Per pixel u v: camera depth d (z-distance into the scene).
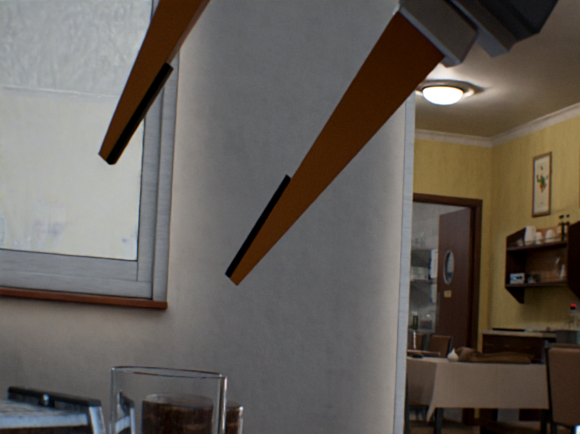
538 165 9.930
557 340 8.419
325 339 2.673
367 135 0.300
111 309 2.546
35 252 2.561
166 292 2.607
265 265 2.648
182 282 2.593
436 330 11.887
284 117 2.685
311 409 2.652
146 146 2.644
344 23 2.742
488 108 9.589
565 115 9.384
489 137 11.028
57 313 2.512
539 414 8.574
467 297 11.014
